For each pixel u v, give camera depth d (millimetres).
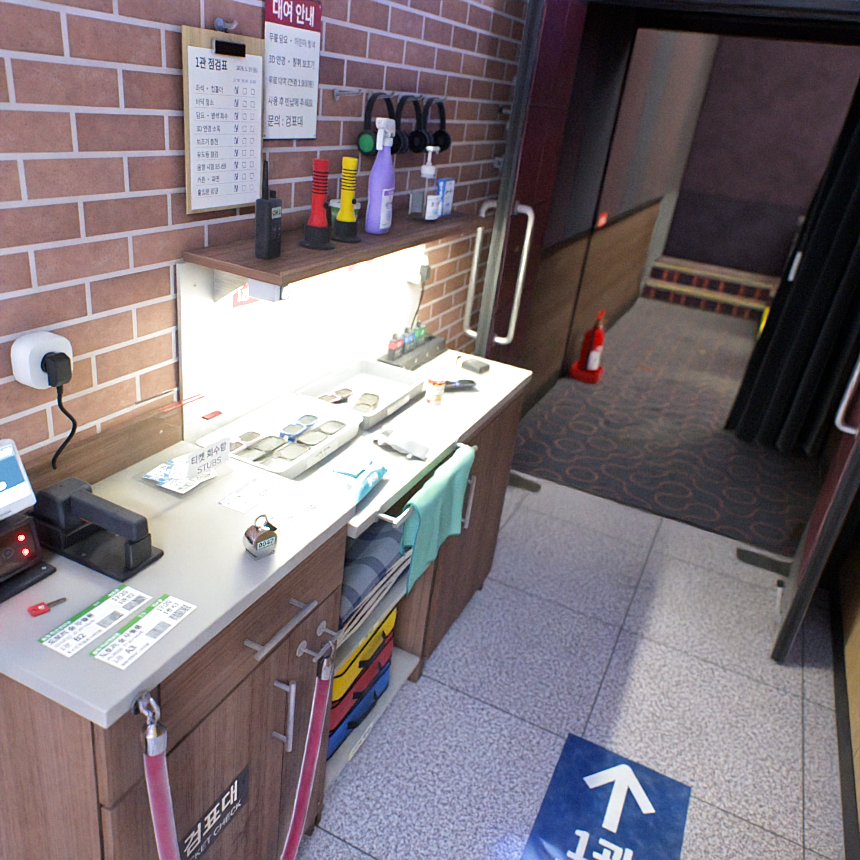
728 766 2217
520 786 2060
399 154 2056
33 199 1153
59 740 1016
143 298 1411
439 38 2179
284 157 1677
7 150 1095
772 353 4146
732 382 5447
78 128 1189
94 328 1327
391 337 2426
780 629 2640
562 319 4578
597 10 3403
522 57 2331
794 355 4115
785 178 7419
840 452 2750
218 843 1360
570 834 1947
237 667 1235
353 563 1876
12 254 1147
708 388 5264
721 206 7739
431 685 2357
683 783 2139
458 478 1816
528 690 2390
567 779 2100
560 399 4731
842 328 4121
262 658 1307
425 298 2619
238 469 1520
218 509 1378
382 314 2319
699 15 3818
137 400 1473
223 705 1229
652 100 5119
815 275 3928
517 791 2044
